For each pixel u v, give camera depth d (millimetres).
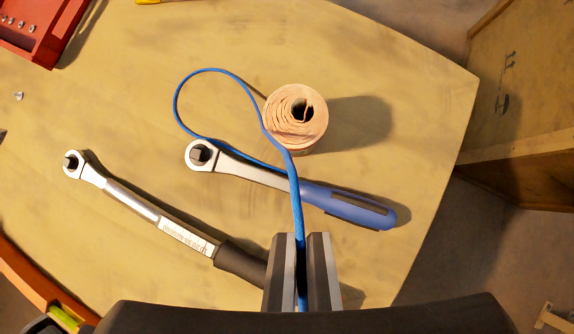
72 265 407
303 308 133
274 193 401
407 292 1158
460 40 1203
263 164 399
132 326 63
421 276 1159
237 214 401
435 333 59
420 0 1219
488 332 55
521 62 733
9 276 355
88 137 416
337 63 407
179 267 400
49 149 418
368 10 1225
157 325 65
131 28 422
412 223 392
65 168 394
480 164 863
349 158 399
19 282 353
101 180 392
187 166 407
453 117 397
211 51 414
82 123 417
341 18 410
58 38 396
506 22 862
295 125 311
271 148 404
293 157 402
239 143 406
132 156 411
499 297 1134
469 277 1148
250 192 402
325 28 410
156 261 402
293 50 410
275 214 399
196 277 399
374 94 403
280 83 408
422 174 395
